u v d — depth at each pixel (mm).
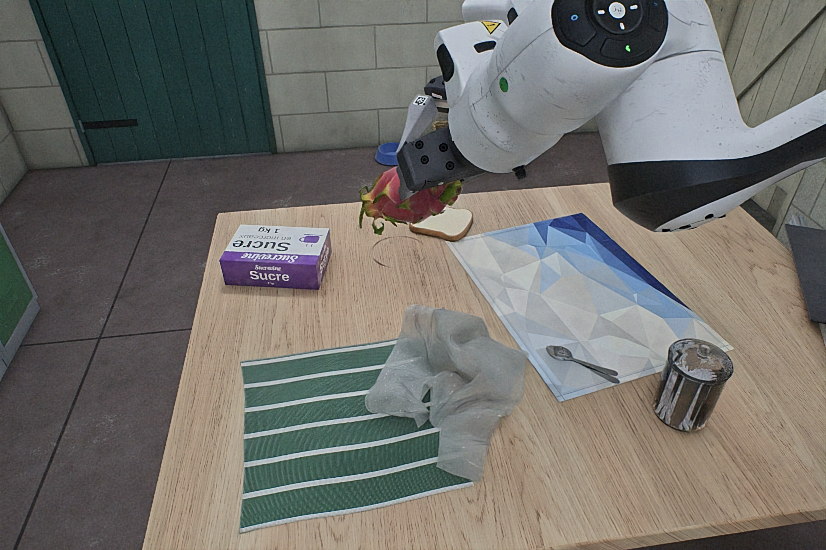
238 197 2786
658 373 879
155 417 1755
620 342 929
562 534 681
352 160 3086
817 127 363
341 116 3085
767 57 2518
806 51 2336
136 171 2999
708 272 1075
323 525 691
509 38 397
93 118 2904
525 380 869
